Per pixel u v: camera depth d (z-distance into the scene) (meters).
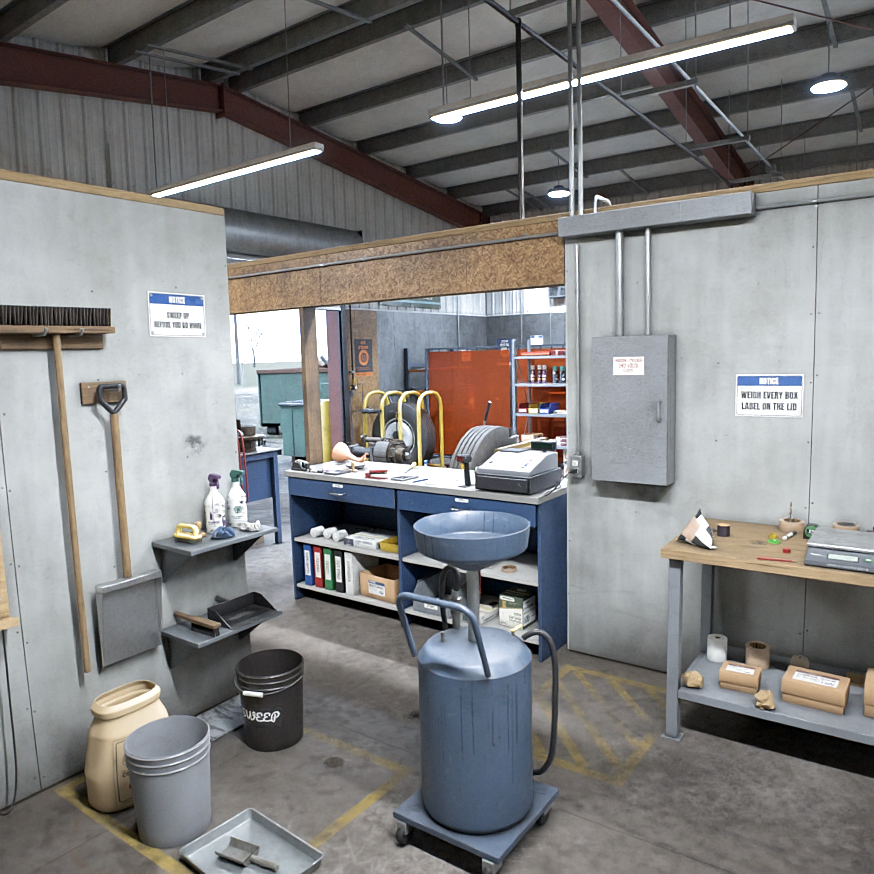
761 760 2.897
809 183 3.076
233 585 3.560
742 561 2.798
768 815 2.547
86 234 2.860
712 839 2.434
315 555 4.922
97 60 6.942
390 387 11.233
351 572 4.735
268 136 8.929
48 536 2.790
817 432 3.173
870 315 3.000
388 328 11.125
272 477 6.532
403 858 2.393
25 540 2.717
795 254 3.143
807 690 2.845
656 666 3.747
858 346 3.040
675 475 3.578
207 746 2.559
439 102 8.817
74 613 2.890
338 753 3.056
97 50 7.112
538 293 12.822
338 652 4.120
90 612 2.947
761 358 3.277
